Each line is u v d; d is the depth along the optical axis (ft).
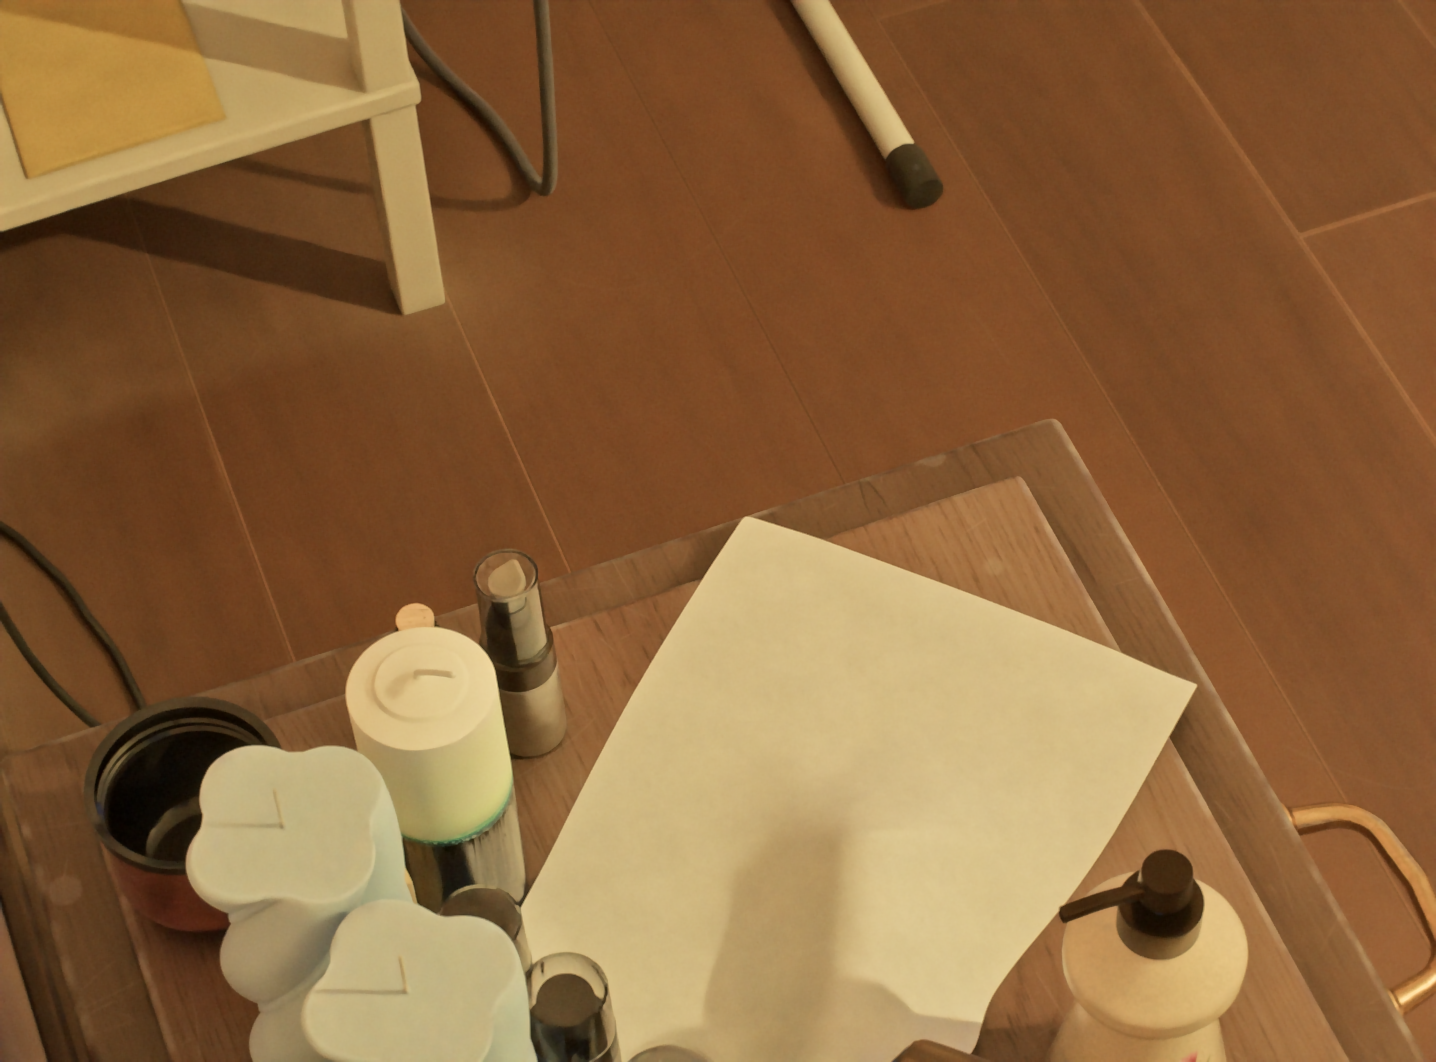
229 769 3.738
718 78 7.840
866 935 4.173
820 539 4.737
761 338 7.322
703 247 7.499
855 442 7.128
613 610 4.675
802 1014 4.155
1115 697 4.547
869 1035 4.090
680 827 4.441
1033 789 4.456
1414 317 7.298
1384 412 7.129
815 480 7.067
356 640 6.846
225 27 6.978
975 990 4.241
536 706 4.425
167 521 7.061
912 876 4.266
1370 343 7.254
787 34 7.927
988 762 4.484
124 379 7.318
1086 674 4.573
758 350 7.301
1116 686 4.558
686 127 7.741
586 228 7.549
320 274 7.493
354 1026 3.524
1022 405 7.176
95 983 4.363
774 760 4.500
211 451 7.178
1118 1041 3.892
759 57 7.880
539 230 7.551
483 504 7.058
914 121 7.727
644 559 4.777
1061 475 4.846
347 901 3.631
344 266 7.505
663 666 4.608
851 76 7.720
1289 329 7.287
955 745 4.504
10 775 4.581
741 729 4.537
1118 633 4.665
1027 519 4.748
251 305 7.442
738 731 4.535
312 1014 3.534
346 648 4.699
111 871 4.433
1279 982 4.257
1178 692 4.550
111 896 4.448
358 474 7.122
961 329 7.318
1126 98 7.754
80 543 7.032
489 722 4.023
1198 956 3.785
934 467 4.864
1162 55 7.842
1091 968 3.809
